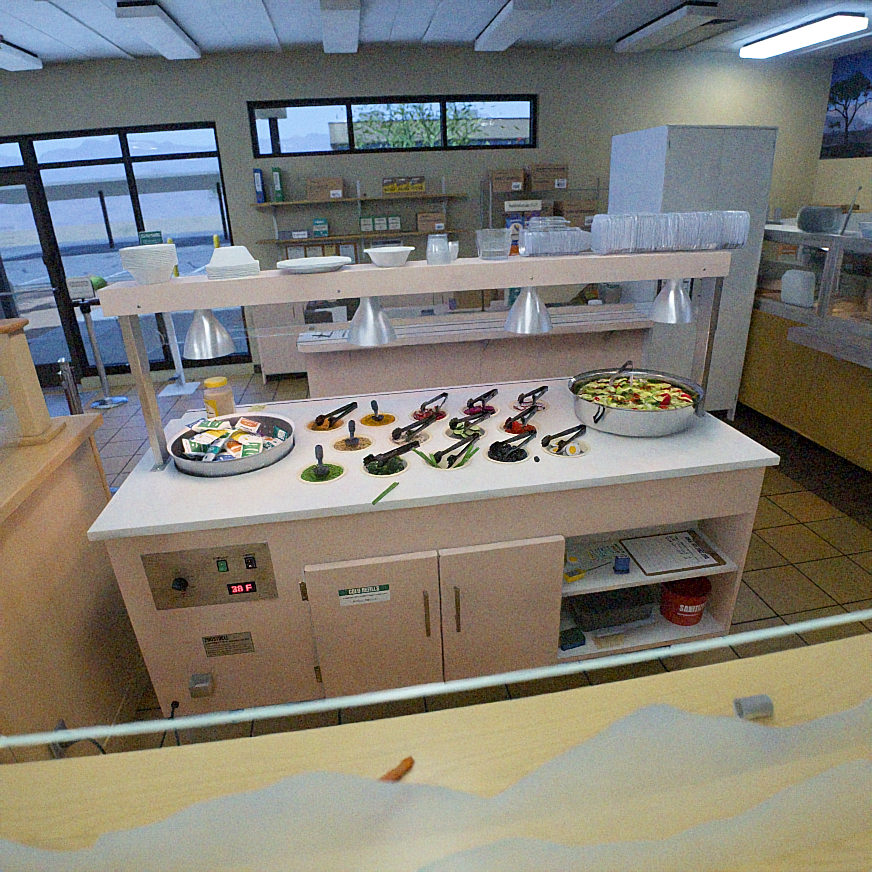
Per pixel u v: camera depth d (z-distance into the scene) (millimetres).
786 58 5603
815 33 4361
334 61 5061
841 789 575
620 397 2005
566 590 1874
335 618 1711
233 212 5427
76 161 5107
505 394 2399
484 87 5330
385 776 735
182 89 4960
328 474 1773
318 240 5647
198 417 2294
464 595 1750
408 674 1843
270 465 1850
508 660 1885
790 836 596
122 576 1595
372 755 780
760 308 3965
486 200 5738
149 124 5030
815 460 3671
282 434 2068
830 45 5057
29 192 5193
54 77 4759
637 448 1858
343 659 1778
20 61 4181
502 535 1735
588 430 2011
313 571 1635
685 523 2161
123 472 3929
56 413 5159
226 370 6006
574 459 1802
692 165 3558
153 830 439
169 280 1728
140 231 5428
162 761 776
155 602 1642
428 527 1684
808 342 3184
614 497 1744
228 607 1688
